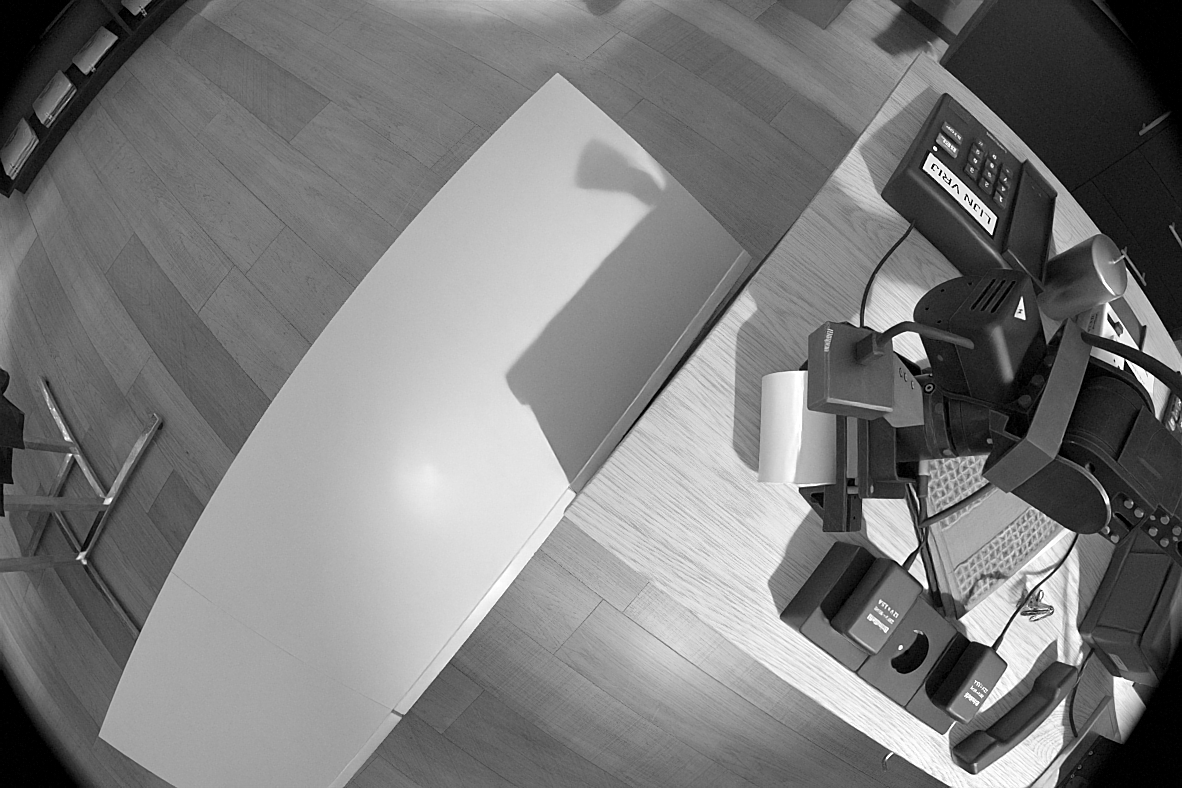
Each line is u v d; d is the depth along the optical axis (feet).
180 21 5.361
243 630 1.855
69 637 4.095
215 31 5.293
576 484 2.259
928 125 1.525
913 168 1.420
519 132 2.054
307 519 1.927
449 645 2.143
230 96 5.106
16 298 4.703
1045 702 1.237
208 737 1.796
